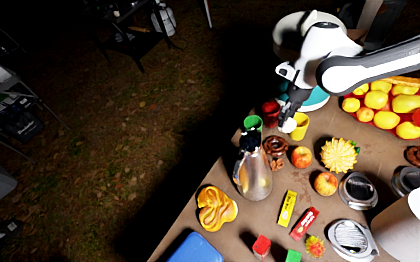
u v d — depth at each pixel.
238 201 0.871
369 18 1.753
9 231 1.924
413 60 0.472
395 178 0.798
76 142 2.453
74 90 3.039
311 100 0.984
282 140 0.954
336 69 0.541
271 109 1.033
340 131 0.956
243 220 0.827
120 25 2.442
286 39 0.851
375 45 1.772
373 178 0.816
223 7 3.544
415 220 0.547
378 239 0.695
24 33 4.620
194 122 2.286
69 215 1.944
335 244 0.698
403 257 0.657
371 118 0.912
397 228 0.605
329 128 0.975
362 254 0.673
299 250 0.733
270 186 0.815
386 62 0.488
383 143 0.885
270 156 0.955
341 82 0.545
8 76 1.946
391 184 0.793
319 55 0.631
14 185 2.233
